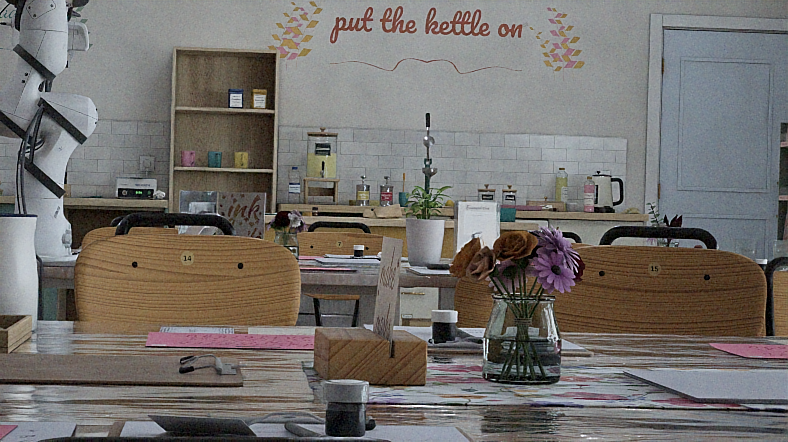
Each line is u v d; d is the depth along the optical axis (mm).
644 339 2247
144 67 10343
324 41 10449
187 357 1706
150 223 2946
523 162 10572
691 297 3060
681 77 10674
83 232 10298
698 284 3059
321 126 10453
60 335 2041
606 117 10629
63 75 10295
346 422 1175
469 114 10543
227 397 1449
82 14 10302
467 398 1478
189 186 10358
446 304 5021
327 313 9904
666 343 2189
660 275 3080
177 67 10342
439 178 10522
